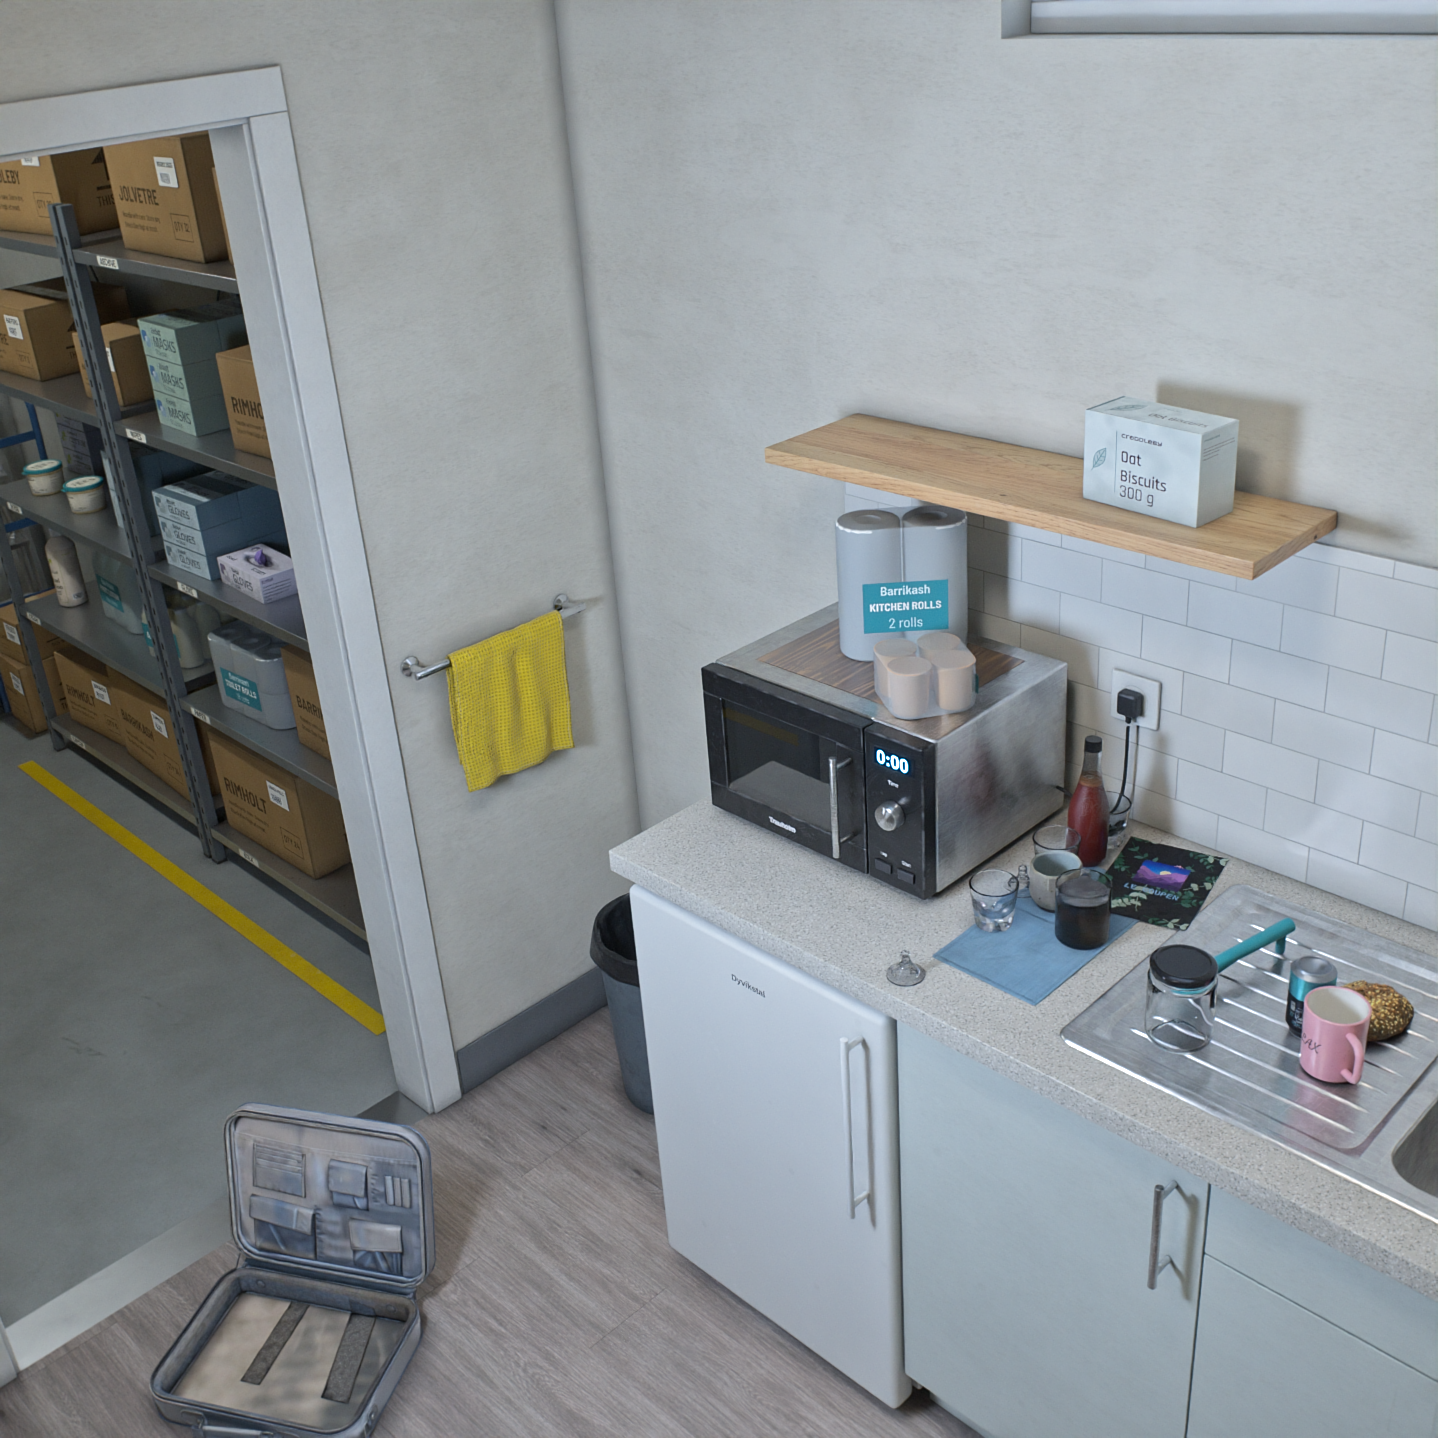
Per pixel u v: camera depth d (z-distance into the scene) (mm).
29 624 4946
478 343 2962
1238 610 2284
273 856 4199
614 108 2859
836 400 2723
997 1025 2124
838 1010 2316
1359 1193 1803
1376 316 1993
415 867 3182
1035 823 2545
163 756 4542
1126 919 2318
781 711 2458
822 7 2445
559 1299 2920
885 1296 2494
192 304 4328
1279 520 2108
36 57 2276
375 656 2975
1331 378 2066
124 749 4838
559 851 3474
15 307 4255
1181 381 2229
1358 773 2236
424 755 3136
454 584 3074
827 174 2558
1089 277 2276
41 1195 3265
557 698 3259
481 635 3156
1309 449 2125
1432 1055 2010
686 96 2721
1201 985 1990
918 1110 2296
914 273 2503
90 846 4557
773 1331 2818
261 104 2525
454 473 3003
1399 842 2227
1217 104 2044
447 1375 2782
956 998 2183
